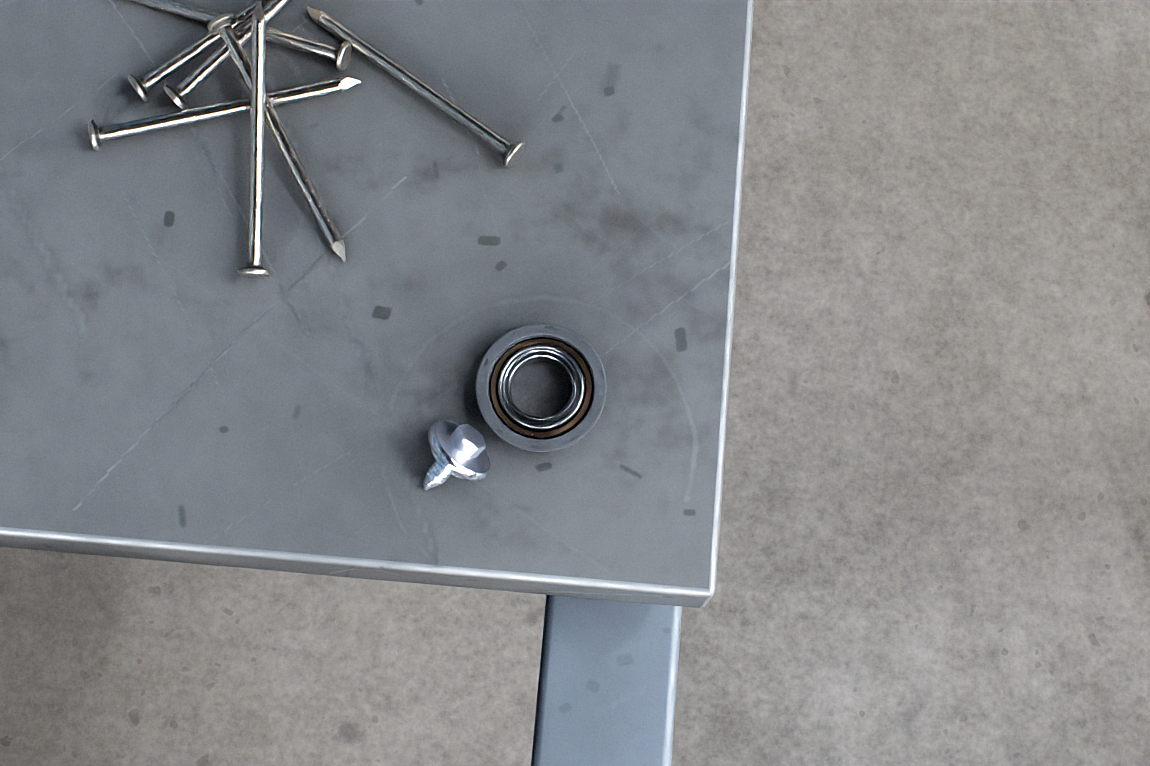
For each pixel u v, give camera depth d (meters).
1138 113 1.364
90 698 1.234
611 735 0.477
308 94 0.463
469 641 1.248
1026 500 1.281
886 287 1.323
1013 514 1.278
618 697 0.479
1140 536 1.275
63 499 0.437
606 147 0.464
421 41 0.471
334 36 0.471
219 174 0.460
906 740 1.234
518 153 0.458
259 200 0.449
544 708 0.478
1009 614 1.258
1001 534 1.274
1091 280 1.327
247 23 0.461
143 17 0.472
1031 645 1.253
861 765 1.229
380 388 0.445
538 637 1.250
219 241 0.455
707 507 0.438
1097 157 1.354
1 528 0.435
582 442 0.442
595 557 0.434
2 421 0.442
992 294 1.323
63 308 0.450
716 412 0.445
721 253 0.456
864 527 1.274
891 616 1.257
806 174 1.347
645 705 0.479
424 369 0.447
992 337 1.314
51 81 0.467
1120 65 1.375
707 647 1.249
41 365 0.446
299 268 0.453
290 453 0.440
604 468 0.440
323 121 0.464
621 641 0.483
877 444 1.291
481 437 0.433
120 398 0.444
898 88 1.367
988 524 1.276
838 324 1.315
